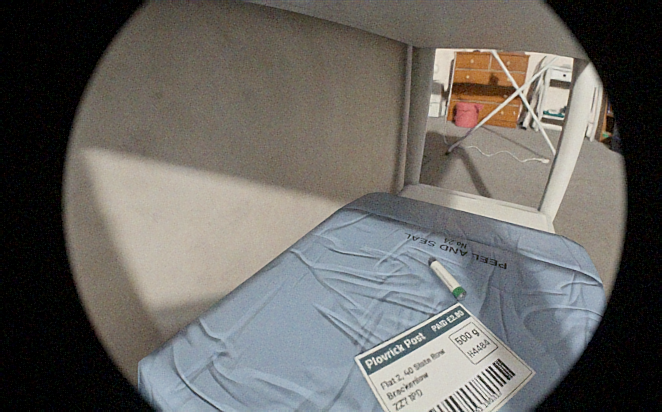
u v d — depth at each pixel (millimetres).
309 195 441
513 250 257
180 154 238
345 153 514
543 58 2583
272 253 393
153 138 212
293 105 357
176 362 152
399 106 712
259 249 367
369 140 596
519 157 1787
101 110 168
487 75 2762
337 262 248
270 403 133
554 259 242
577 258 248
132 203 208
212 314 196
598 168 1603
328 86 415
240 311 195
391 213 336
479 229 305
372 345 169
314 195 455
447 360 155
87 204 174
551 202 593
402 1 225
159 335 253
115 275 204
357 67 476
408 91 748
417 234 288
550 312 182
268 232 375
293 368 154
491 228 311
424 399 134
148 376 140
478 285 216
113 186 191
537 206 1100
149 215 224
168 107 216
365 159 602
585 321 167
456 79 2967
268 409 130
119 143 188
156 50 192
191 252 272
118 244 203
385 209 349
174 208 245
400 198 400
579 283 205
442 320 184
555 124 2873
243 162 307
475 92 2912
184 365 151
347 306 200
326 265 244
